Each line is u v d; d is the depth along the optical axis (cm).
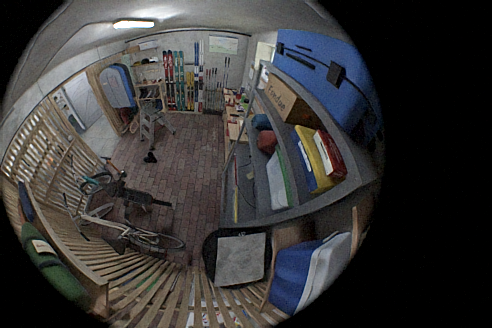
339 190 11.0
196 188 194.3
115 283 32.0
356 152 8.6
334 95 12.9
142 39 184.7
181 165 222.6
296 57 21.9
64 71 76.1
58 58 39.6
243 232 80.2
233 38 167.0
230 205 126.8
